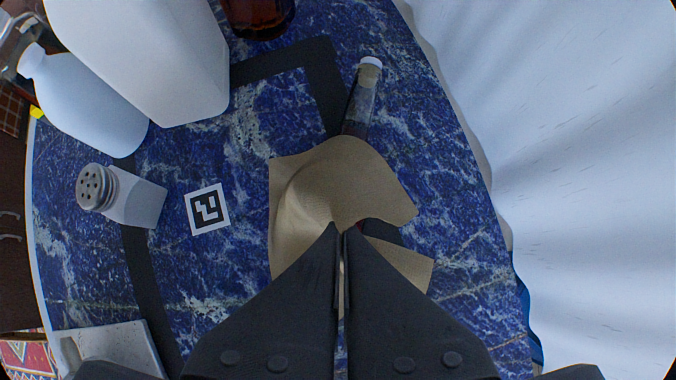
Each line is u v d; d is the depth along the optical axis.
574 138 0.159
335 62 0.309
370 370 0.050
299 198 0.176
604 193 0.136
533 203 0.216
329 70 0.306
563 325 0.195
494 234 0.272
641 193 0.104
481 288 0.260
